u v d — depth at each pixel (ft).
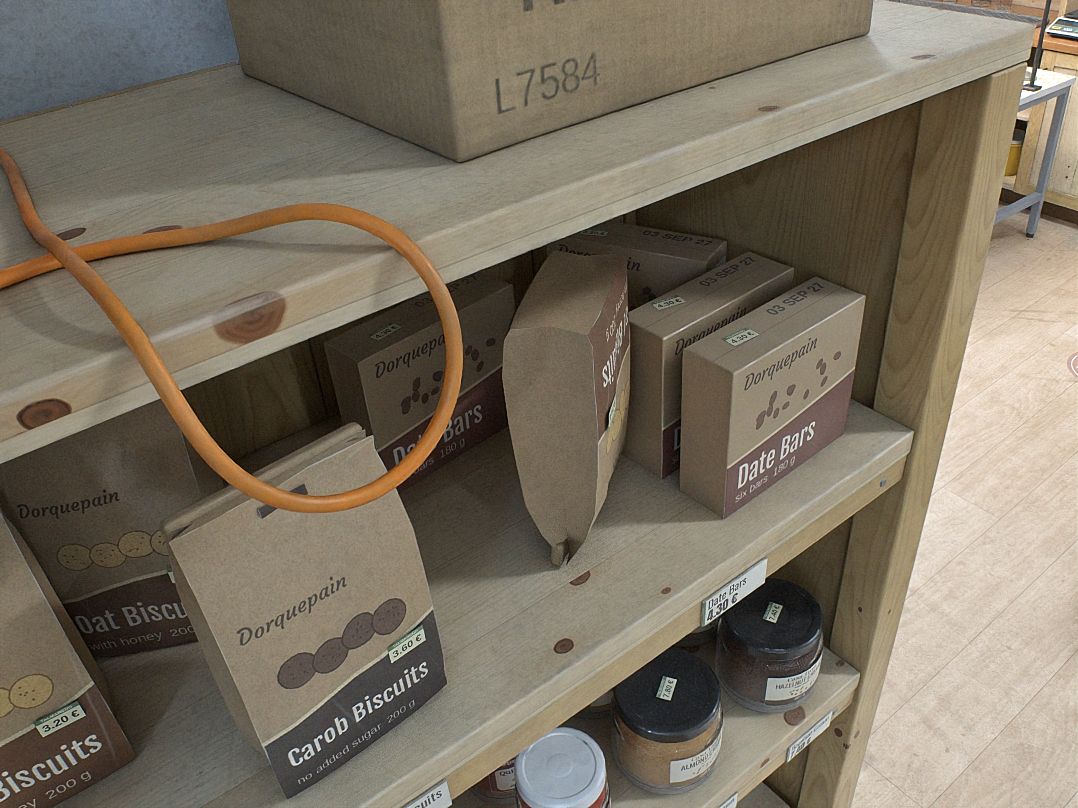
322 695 1.421
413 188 1.195
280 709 1.375
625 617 1.781
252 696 1.334
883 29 1.738
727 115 1.353
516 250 1.153
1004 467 8.825
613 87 1.370
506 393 1.664
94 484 1.557
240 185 1.260
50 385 0.862
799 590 2.665
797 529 2.026
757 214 2.405
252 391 2.261
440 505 2.103
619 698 2.401
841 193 2.152
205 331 0.939
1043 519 8.181
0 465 1.526
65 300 0.998
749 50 1.521
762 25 1.512
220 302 0.961
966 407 9.684
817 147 2.155
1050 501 8.370
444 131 1.246
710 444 1.913
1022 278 11.951
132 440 1.553
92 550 1.611
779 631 2.548
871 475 2.150
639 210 2.803
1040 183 12.467
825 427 2.120
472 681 1.680
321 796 1.501
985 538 8.048
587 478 1.741
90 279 0.927
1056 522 8.135
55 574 1.626
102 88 1.886
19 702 1.369
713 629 2.847
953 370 2.156
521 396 1.665
